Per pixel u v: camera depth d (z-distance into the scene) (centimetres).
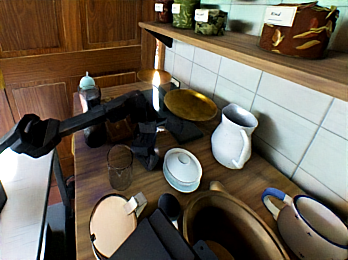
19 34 75.1
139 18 92.2
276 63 24.3
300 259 24.3
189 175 36.2
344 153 29.4
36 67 81.6
